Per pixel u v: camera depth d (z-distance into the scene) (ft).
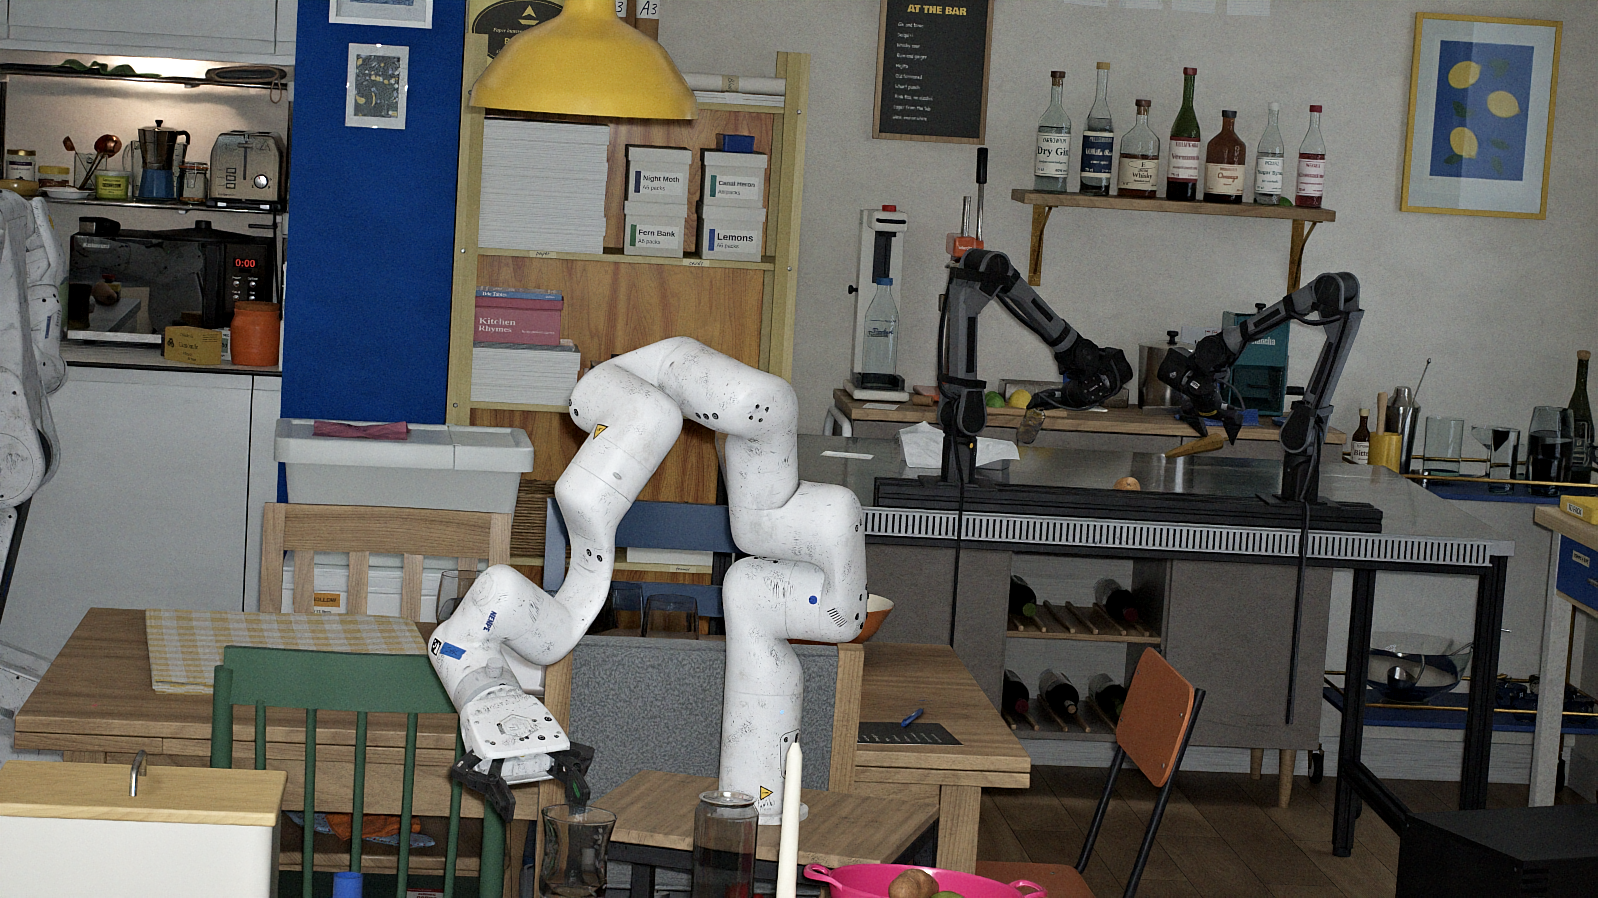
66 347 25.730
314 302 24.773
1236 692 25.399
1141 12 26.108
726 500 23.692
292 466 23.582
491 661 12.038
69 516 25.016
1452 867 17.289
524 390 25.055
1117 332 26.420
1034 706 26.316
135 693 15.489
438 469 23.728
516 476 23.826
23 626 25.091
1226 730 25.430
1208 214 26.364
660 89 15.760
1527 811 17.911
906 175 26.106
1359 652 24.099
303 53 24.531
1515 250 26.627
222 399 25.007
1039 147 25.752
